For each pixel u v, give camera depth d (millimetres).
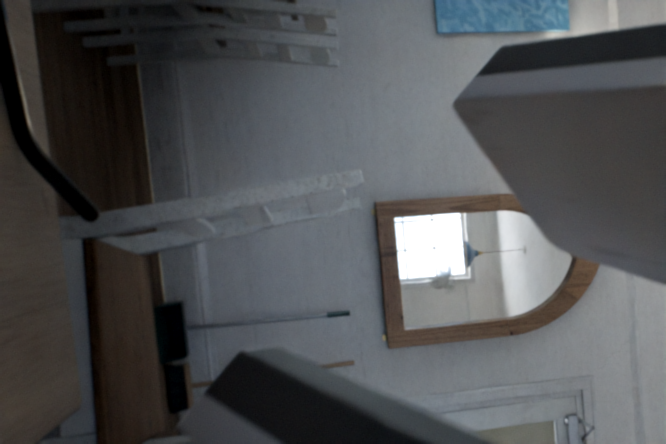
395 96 4413
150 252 1814
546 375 4728
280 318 4273
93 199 3149
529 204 84
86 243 1465
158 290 4072
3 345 283
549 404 4747
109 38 3207
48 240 335
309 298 4381
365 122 4386
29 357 304
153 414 1763
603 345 4798
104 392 1450
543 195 81
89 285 1460
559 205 81
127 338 1617
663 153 64
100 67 3420
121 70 3756
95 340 1454
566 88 65
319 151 4340
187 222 1636
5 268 290
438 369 4575
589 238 83
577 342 4759
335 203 1814
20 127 306
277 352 66
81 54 3166
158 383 1833
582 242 84
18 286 300
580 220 81
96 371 1450
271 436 55
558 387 4730
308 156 4328
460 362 4602
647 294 4841
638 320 4839
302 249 4355
